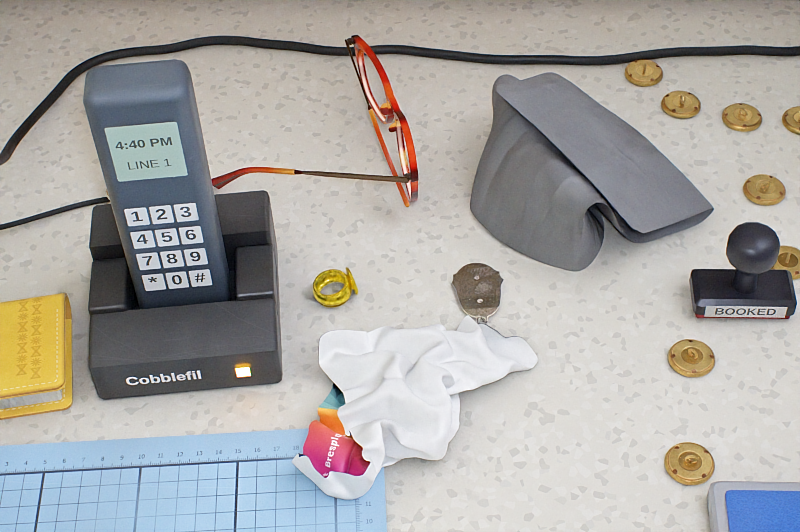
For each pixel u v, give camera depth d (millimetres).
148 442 697
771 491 653
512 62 893
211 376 712
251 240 736
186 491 676
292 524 661
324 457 678
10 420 713
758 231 709
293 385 723
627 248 781
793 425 694
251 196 750
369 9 942
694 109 854
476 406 709
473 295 758
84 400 721
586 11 932
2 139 864
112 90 615
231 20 939
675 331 738
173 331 708
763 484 658
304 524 661
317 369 729
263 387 722
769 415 698
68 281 779
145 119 623
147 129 627
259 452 690
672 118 855
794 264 763
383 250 787
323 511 665
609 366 724
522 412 705
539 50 905
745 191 805
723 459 681
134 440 698
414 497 673
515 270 773
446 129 855
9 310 739
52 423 711
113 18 946
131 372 703
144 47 912
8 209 821
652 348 731
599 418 701
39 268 787
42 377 706
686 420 698
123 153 637
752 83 875
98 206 749
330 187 824
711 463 675
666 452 685
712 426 695
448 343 709
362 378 709
